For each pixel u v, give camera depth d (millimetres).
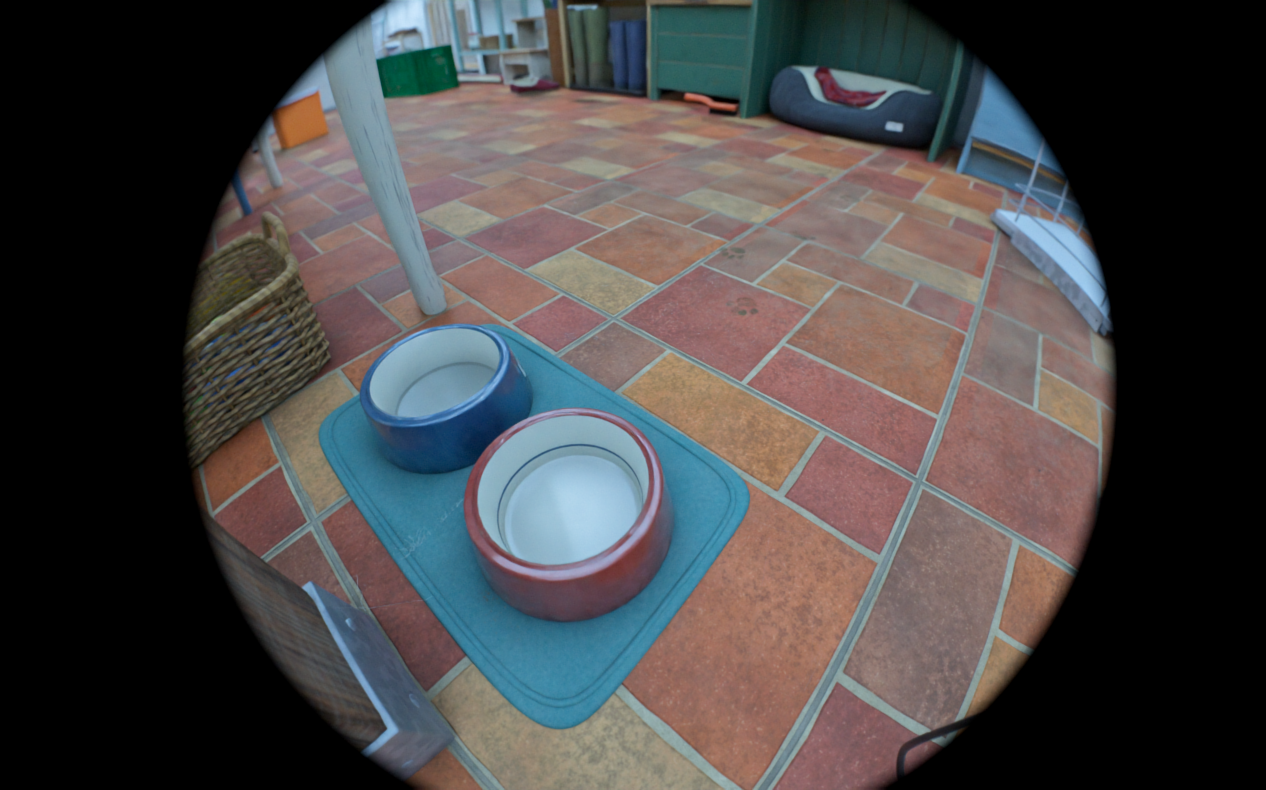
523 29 2498
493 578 306
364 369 534
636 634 309
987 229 894
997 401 489
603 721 269
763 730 263
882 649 297
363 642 253
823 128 1476
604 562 287
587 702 275
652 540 316
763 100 1690
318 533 366
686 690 283
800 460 431
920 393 500
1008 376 522
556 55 2258
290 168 1404
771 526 377
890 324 604
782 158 1224
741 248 772
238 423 444
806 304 641
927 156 1358
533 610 308
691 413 477
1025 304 658
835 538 367
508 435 366
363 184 1128
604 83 2209
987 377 521
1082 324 623
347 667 208
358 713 175
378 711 197
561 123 1590
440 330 482
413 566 343
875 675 284
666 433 451
